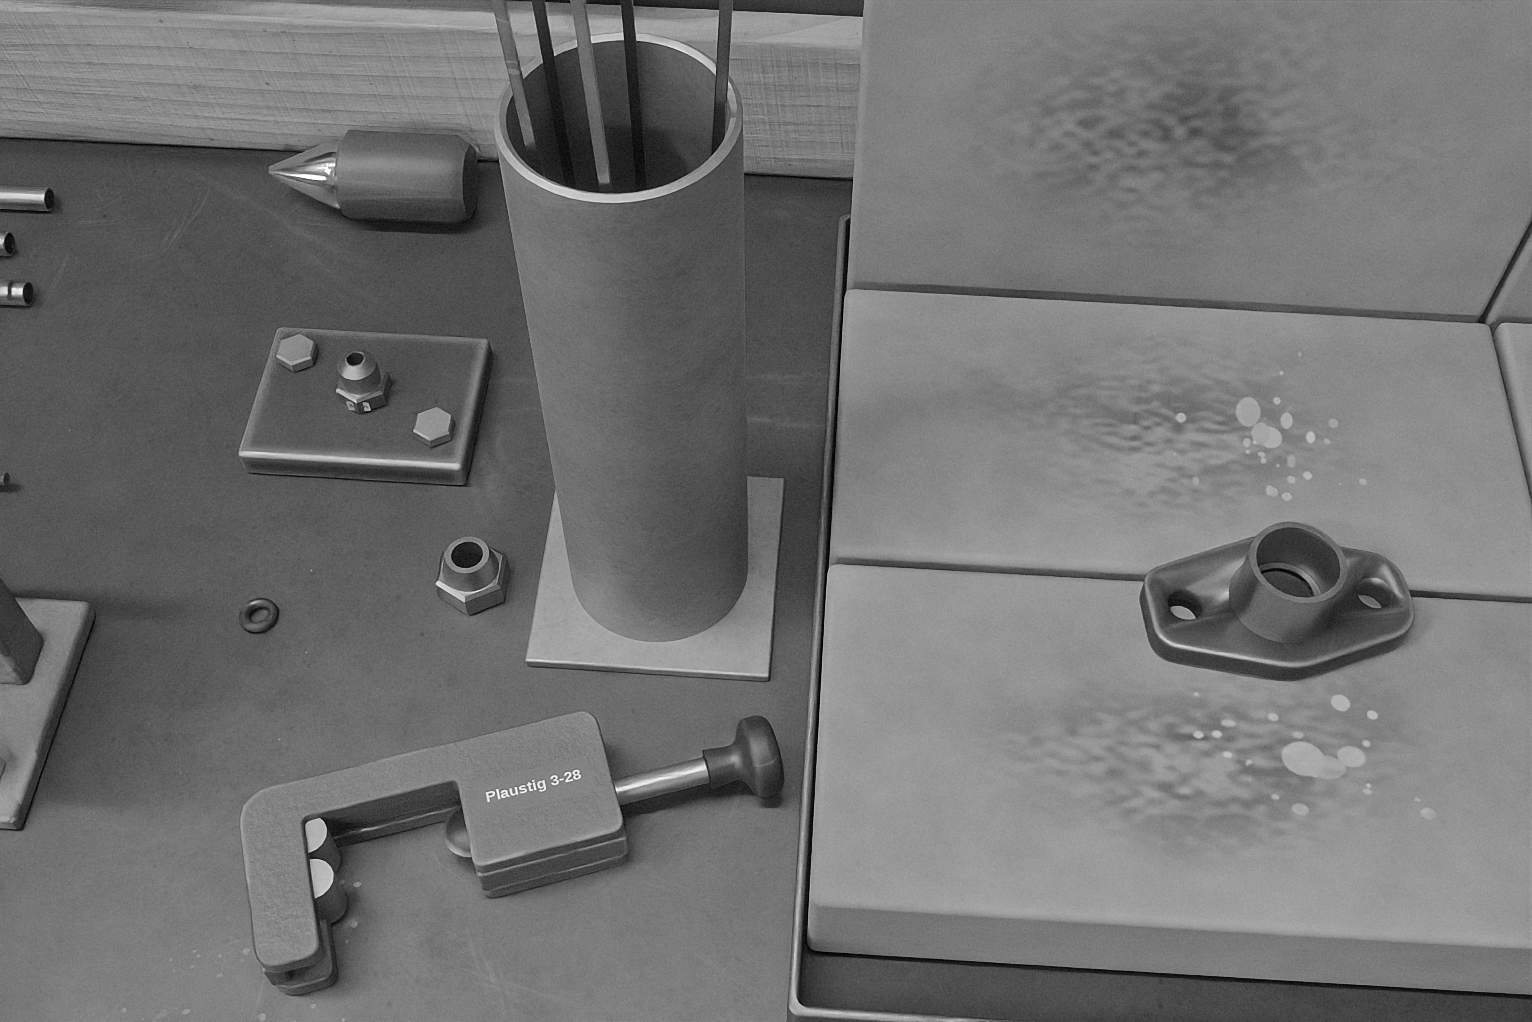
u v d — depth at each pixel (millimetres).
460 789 495
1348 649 490
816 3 638
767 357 623
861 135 538
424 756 500
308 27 630
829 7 639
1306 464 541
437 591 558
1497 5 478
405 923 498
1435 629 505
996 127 530
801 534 578
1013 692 493
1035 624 506
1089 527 526
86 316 634
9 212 666
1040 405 554
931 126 532
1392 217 549
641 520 490
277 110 665
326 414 592
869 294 582
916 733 485
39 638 539
